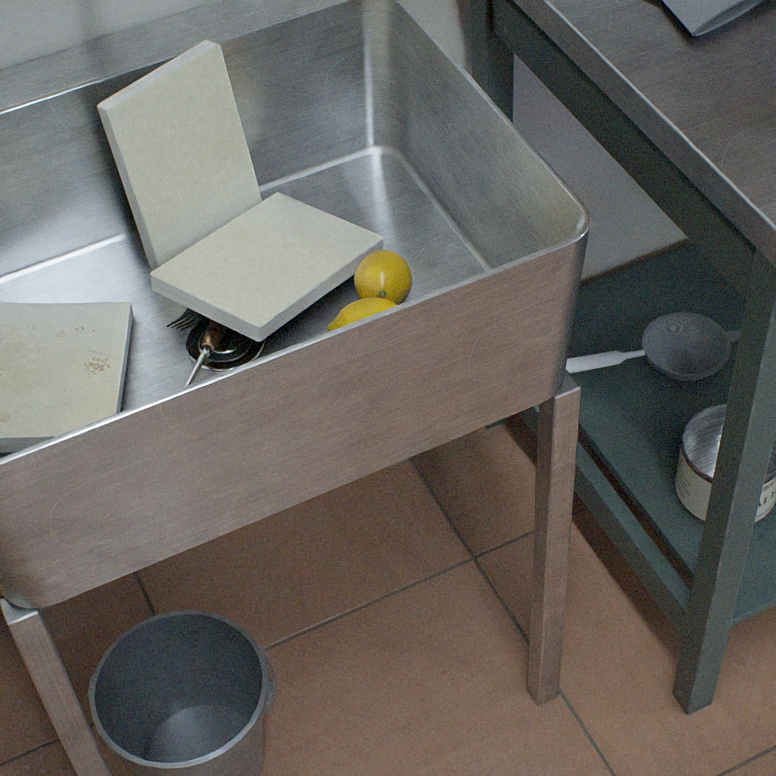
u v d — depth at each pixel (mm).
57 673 1405
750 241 1277
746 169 1283
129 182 1493
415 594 2072
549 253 1286
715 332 2071
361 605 2065
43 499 1212
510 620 2035
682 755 1885
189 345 1505
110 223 1606
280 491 1361
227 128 1554
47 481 1198
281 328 1516
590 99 1544
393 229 1608
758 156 1294
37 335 1482
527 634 2018
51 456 1178
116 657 1818
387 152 1695
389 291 1478
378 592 2077
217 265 1513
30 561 1265
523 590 2067
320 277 1503
